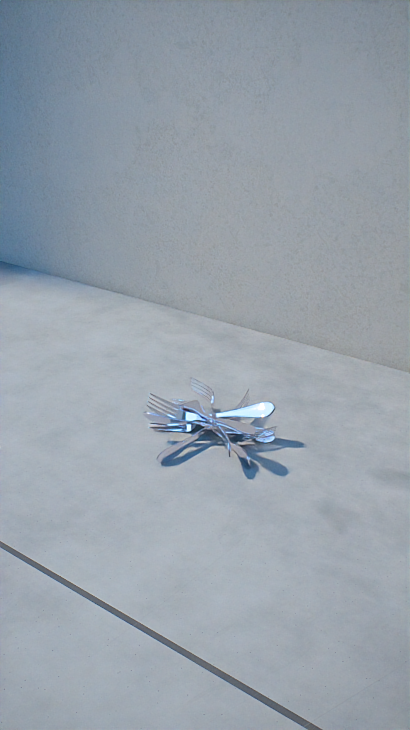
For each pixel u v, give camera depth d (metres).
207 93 1.120
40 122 1.363
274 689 0.608
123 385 1.091
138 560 0.750
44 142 1.380
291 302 1.193
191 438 0.925
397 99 0.952
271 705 0.595
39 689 0.611
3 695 0.606
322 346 1.193
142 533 0.788
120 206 1.332
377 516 0.809
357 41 0.952
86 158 1.332
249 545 0.769
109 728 0.578
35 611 0.689
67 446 0.944
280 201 1.124
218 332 1.260
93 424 0.992
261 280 1.210
